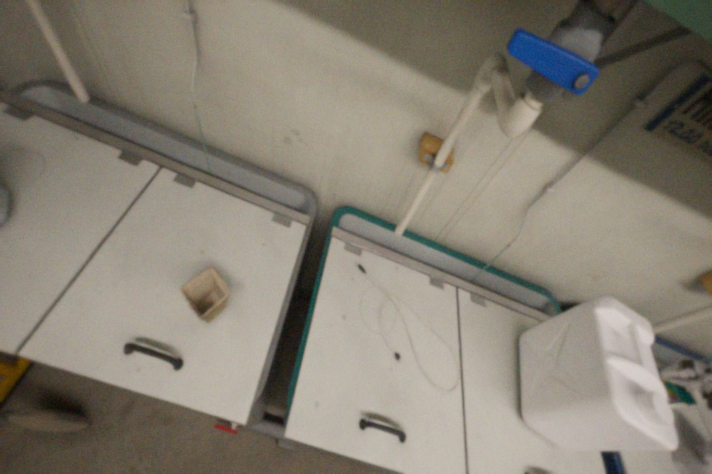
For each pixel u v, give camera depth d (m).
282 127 0.795
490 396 0.765
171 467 1.089
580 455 0.763
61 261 0.610
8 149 0.690
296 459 1.220
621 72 0.540
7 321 0.535
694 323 1.024
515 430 0.740
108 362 0.552
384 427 0.606
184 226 0.732
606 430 0.579
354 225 0.984
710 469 0.834
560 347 0.702
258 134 0.831
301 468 1.211
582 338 0.651
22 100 0.762
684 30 0.391
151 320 0.608
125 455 1.066
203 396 0.572
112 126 0.889
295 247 0.803
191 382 0.577
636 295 0.983
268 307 0.698
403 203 0.905
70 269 0.608
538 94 0.341
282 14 0.592
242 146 0.877
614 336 0.629
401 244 1.004
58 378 1.113
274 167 0.913
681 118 0.569
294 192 0.929
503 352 0.848
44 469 0.988
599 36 0.289
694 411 0.972
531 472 0.700
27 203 0.644
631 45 0.509
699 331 1.051
